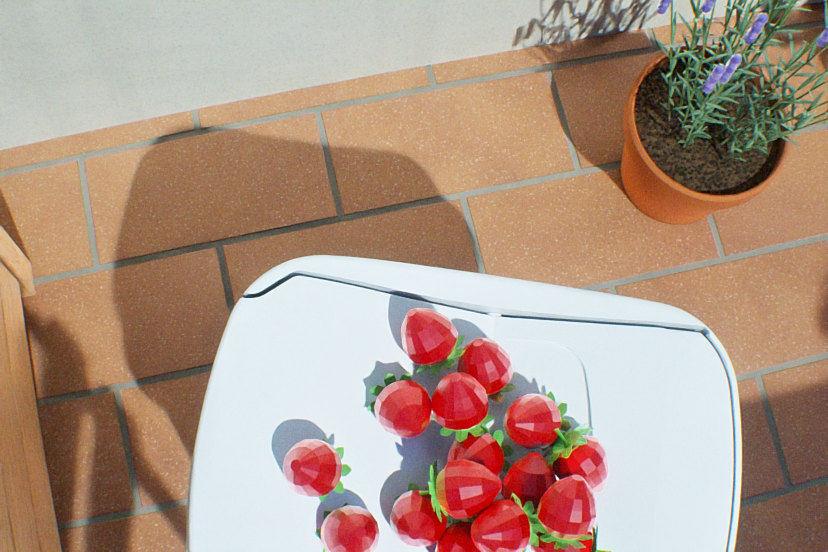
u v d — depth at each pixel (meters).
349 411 0.684
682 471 0.675
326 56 1.163
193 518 0.657
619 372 0.700
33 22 0.968
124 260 1.156
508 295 0.721
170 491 1.093
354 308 0.700
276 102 1.211
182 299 1.147
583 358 0.707
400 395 0.661
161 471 1.098
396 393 0.662
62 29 0.991
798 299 1.179
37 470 0.997
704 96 1.090
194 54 1.095
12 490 0.891
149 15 1.007
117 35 1.026
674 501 0.670
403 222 1.181
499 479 0.640
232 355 0.684
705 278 1.180
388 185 1.191
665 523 0.667
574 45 1.248
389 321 0.706
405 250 1.172
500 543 0.627
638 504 0.673
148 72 1.106
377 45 1.165
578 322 0.715
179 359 1.129
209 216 1.172
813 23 1.276
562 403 0.683
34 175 1.176
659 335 0.702
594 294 0.717
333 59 1.172
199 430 0.675
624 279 1.177
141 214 1.169
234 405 0.675
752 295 1.177
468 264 1.171
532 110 1.223
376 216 1.181
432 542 0.653
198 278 1.154
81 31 1.003
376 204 1.185
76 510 1.083
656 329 0.703
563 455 0.656
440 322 0.676
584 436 0.668
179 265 1.156
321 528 0.652
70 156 1.185
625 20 1.231
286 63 1.157
